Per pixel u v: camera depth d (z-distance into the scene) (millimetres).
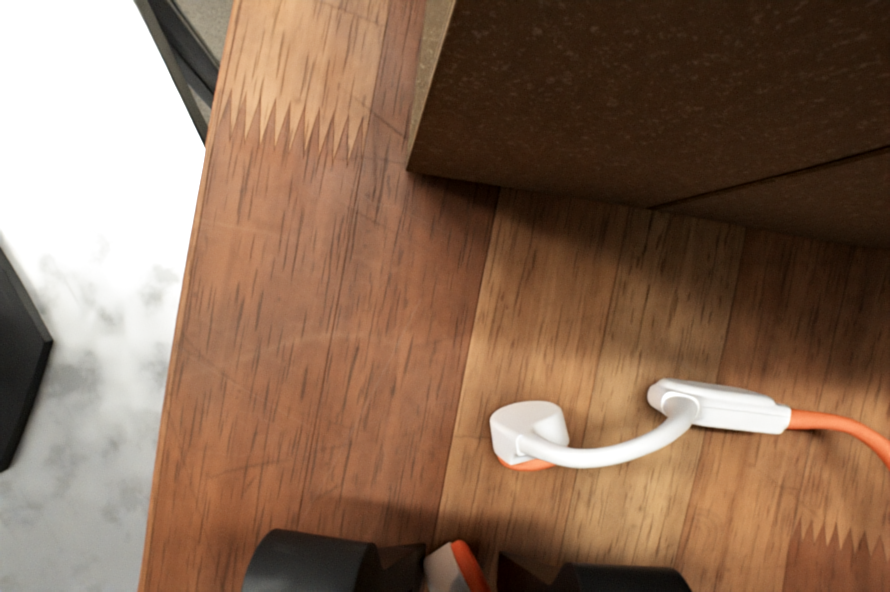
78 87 295
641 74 66
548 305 155
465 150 115
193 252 143
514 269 154
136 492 313
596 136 94
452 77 76
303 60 143
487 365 154
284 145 144
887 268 168
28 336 292
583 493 160
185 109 303
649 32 56
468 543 157
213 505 147
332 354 149
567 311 156
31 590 309
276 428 148
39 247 298
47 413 304
